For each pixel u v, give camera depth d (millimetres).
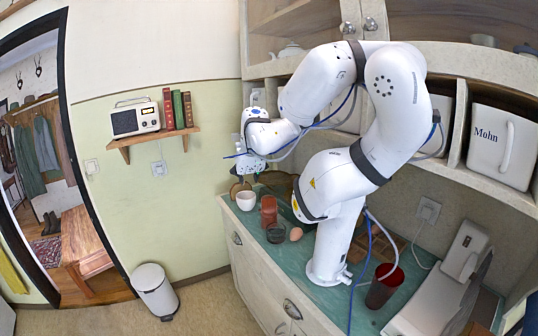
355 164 299
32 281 683
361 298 429
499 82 131
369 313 379
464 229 340
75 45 623
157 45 862
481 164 212
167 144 1062
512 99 157
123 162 962
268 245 676
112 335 835
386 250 573
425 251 525
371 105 403
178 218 1223
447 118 265
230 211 895
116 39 738
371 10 300
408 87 170
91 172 871
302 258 606
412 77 164
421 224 550
